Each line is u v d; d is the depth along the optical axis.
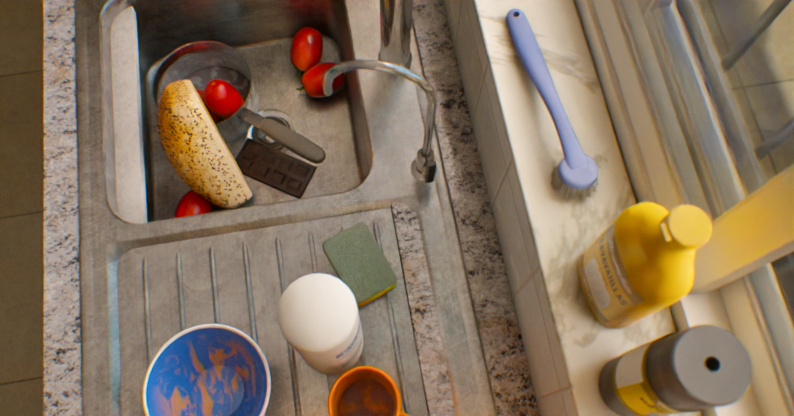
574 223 0.746
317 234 0.948
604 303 0.664
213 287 0.919
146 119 1.181
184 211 1.078
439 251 0.934
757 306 0.638
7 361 1.765
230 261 0.934
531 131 0.784
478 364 0.881
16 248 1.866
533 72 0.783
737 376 0.507
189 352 0.856
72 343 0.892
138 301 0.915
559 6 0.841
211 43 1.150
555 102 0.758
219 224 0.945
